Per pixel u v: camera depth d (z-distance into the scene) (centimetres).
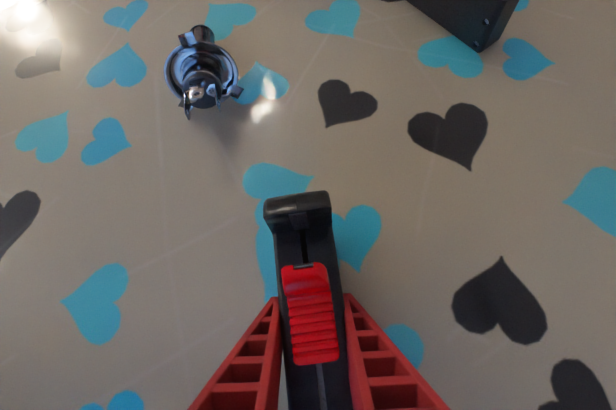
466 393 15.2
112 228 19.6
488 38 21.3
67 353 17.2
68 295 18.3
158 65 24.1
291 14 25.0
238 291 17.7
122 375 16.6
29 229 20.0
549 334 15.8
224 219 19.3
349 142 20.5
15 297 18.5
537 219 17.9
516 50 22.2
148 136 21.9
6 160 22.1
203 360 16.6
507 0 18.9
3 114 23.6
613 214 17.6
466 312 16.5
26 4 28.2
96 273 18.7
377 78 22.2
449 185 19.0
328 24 24.3
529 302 16.4
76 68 24.7
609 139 19.3
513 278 16.9
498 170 19.1
